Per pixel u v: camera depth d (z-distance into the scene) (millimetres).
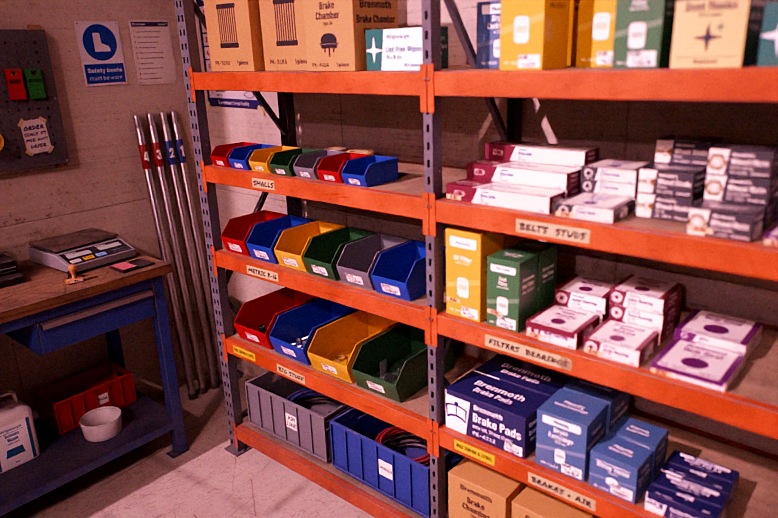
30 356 3000
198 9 2506
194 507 2675
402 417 2222
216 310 2854
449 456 2383
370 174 2100
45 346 2475
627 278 1871
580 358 1710
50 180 2933
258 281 3443
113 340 3206
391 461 2408
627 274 2096
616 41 1472
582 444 1810
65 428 2898
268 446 2836
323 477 2621
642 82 1434
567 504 2007
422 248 2309
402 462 2367
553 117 2126
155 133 3226
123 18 3057
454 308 1986
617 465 1750
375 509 2450
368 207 2075
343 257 2294
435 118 1836
